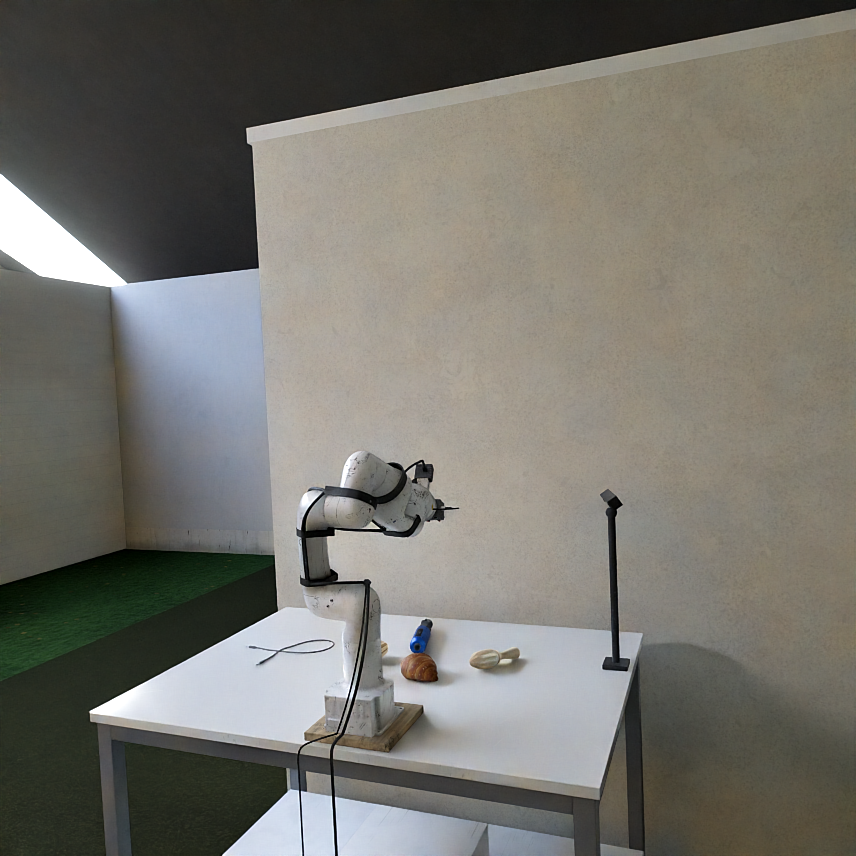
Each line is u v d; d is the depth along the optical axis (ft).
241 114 18.715
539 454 7.418
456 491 7.750
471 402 7.634
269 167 8.293
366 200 7.906
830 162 6.373
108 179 21.668
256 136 8.327
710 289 6.769
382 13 15.637
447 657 6.405
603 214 7.059
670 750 7.145
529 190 7.292
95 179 21.742
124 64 17.737
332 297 8.117
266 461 23.834
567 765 4.493
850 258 6.364
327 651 6.689
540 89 7.195
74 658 14.893
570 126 7.117
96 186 22.029
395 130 7.743
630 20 15.073
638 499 7.107
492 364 7.531
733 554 6.838
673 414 6.948
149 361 25.221
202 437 24.649
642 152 6.903
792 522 6.649
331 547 8.312
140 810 9.205
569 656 6.300
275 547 8.569
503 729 5.005
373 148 7.842
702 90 6.691
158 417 25.233
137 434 25.591
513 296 7.412
